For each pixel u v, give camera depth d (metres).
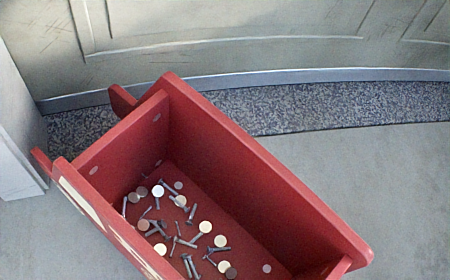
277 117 0.809
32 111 0.683
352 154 0.787
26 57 0.601
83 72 0.677
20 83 0.615
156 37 0.620
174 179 0.695
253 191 0.531
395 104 0.835
